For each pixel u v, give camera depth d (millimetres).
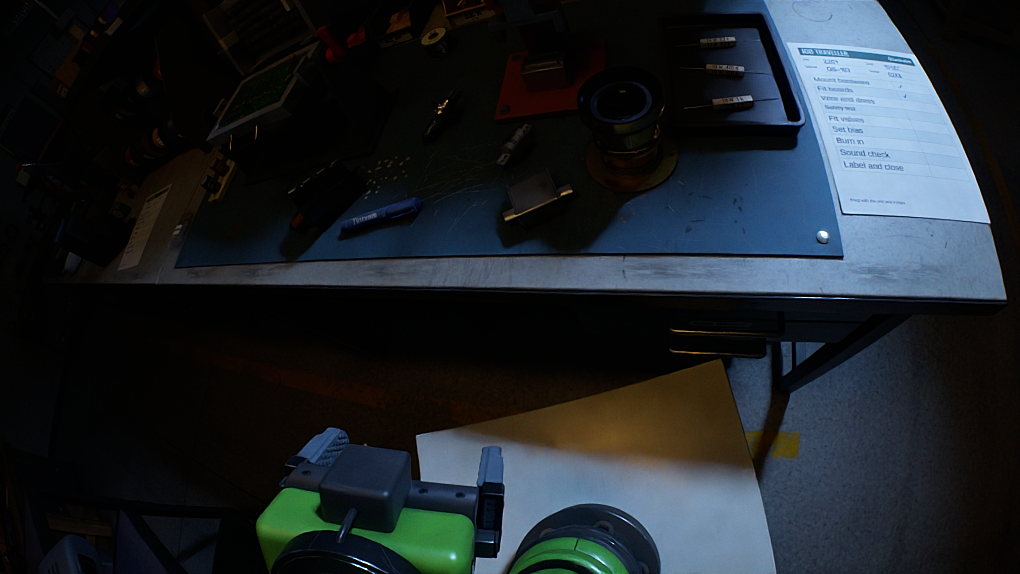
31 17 2144
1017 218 727
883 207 310
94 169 1318
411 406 1468
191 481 1813
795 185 357
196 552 1629
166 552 861
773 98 389
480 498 205
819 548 808
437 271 492
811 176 352
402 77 689
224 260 706
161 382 2252
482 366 1421
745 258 358
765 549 381
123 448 2251
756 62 420
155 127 1021
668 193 411
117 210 1139
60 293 3330
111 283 1026
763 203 365
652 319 568
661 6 521
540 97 517
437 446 597
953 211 268
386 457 174
